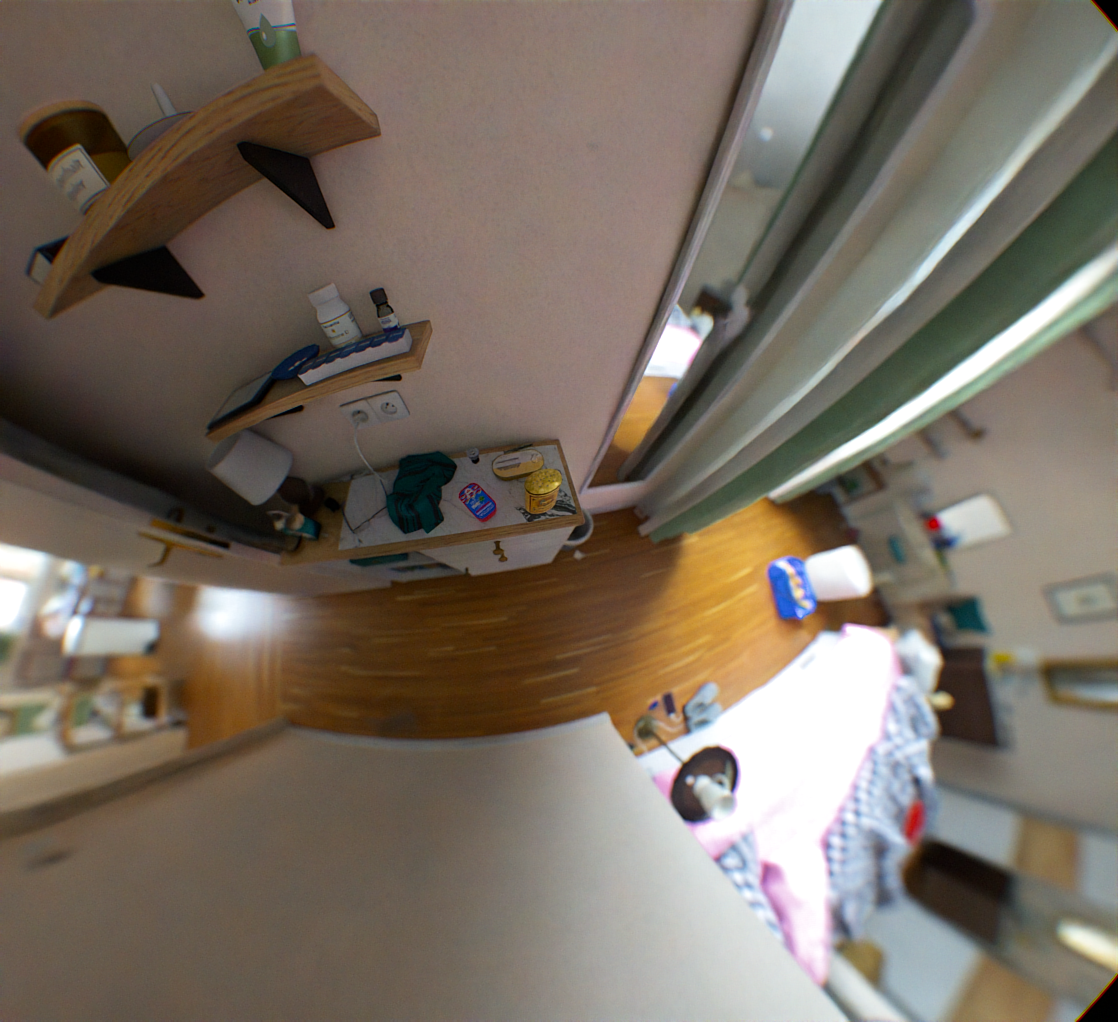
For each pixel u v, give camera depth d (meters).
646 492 1.272
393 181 0.111
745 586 1.179
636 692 0.930
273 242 0.109
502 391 0.471
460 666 0.986
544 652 1.038
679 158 0.103
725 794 0.299
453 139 0.088
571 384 0.484
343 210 0.118
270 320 0.186
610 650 1.042
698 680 0.933
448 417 0.505
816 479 1.065
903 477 0.791
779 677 0.837
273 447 0.353
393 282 0.222
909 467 0.732
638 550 1.303
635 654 1.027
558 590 1.191
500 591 1.180
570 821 0.327
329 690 0.829
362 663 0.934
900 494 0.872
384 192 0.119
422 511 0.516
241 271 0.112
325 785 0.375
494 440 0.621
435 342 0.332
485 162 0.116
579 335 0.371
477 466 0.593
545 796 0.435
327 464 0.525
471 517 0.525
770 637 1.003
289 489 0.425
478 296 0.277
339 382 0.223
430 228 0.173
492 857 0.231
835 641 0.780
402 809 0.360
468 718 0.860
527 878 0.177
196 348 0.144
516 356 0.396
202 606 0.865
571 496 0.559
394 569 0.991
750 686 0.874
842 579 0.831
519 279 0.263
